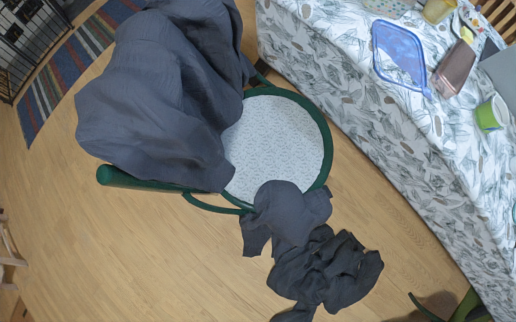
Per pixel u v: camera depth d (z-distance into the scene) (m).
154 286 0.996
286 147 0.678
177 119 0.308
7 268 0.886
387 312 0.989
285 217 0.608
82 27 1.355
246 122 0.692
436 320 0.701
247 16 1.360
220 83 0.527
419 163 0.517
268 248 1.066
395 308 0.993
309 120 0.703
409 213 1.116
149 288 0.991
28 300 0.854
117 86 0.258
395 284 1.027
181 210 1.092
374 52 0.438
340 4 0.481
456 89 0.395
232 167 0.649
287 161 0.668
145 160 0.315
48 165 1.105
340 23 0.460
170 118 0.298
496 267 0.414
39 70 1.271
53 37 1.350
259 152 0.672
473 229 0.452
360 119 0.613
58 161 1.115
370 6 0.468
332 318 0.987
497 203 0.380
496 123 0.356
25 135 1.138
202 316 0.973
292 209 0.608
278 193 0.612
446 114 0.425
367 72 0.451
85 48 1.300
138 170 0.303
